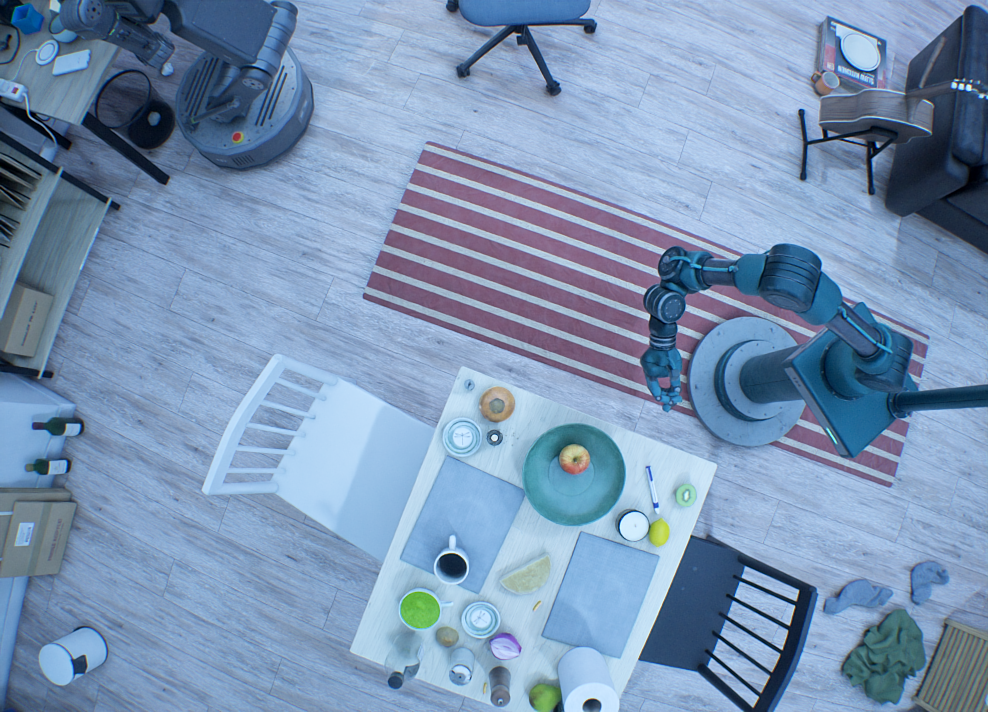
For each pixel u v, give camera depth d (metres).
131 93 2.525
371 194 2.492
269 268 2.459
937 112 2.137
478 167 2.504
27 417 2.100
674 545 1.660
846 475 2.421
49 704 2.258
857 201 2.531
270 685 2.304
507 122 2.530
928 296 2.499
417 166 2.501
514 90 2.544
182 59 2.542
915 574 2.361
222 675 2.302
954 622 2.298
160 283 2.446
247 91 1.923
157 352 2.420
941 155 2.043
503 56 2.559
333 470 1.943
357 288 2.455
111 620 2.310
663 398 1.513
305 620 2.334
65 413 2.330
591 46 2.571
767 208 2.517
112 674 2.286
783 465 2.421
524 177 2.503
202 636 2.316
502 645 1.585
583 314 2.457
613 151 2.526
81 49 1.771
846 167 2.545
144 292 2.441
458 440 1.668
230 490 1.638
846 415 1.629
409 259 2.465
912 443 2.438
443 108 2.531
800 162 2.541
